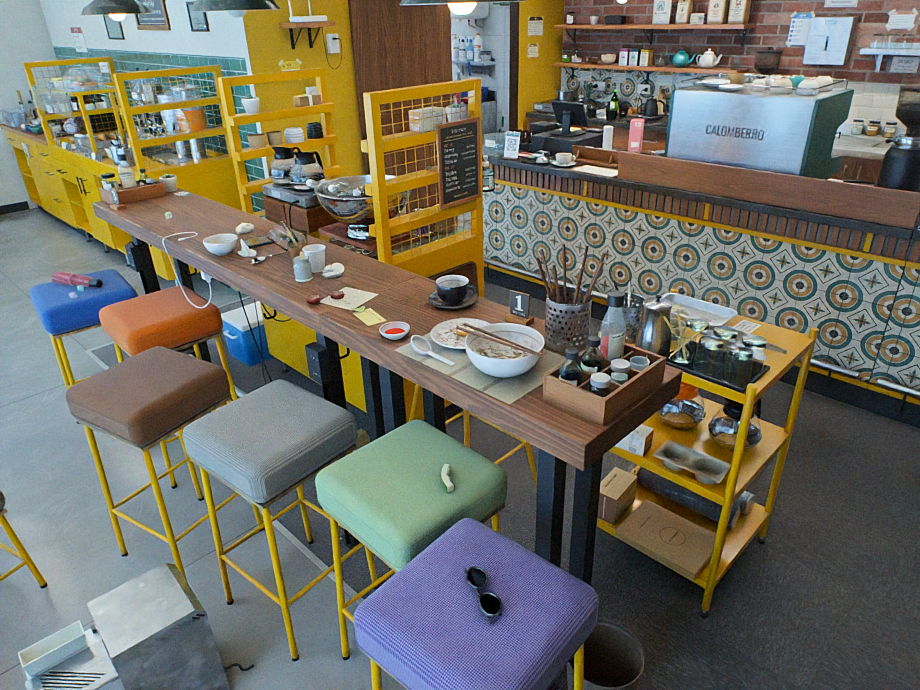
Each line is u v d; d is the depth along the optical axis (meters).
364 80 4.698
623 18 5.550
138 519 2.622
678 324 2.068
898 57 4.416
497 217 4.450
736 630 2.086
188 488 2.784
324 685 1.956
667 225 3.565
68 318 2.724
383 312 1.826
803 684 1.917
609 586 2.256
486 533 1.470
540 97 6.203
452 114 2.578
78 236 6.011
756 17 4.946
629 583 2.266
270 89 4.263
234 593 2.275
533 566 1.379
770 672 1.953
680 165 3.350
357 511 1.572
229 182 4.623
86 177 5.025
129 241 5.209
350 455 1.743
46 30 6.544
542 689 1.215
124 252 5.078
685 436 2.184
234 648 2.079
